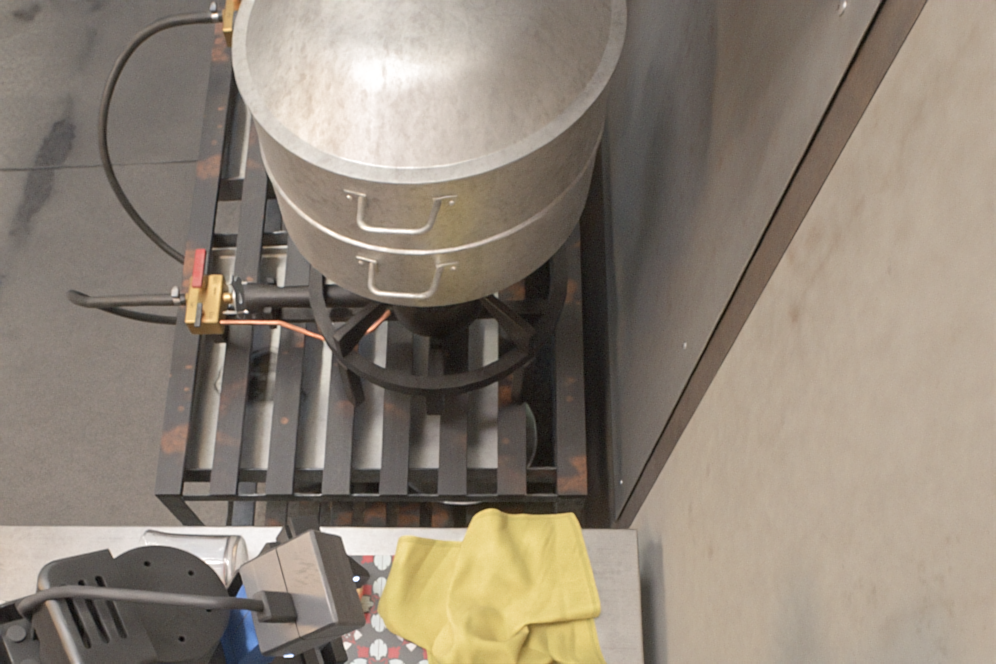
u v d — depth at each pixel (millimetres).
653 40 997
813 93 524
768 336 611
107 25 2076
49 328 1831
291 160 742
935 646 388
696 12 804
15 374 1805
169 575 347
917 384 407
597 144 800
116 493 1698
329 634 331
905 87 422
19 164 1975
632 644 889
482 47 663
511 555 913
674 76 889
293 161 740
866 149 463
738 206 668
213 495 1170
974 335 361
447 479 1137
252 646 353
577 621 900
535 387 1672
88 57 2051
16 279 1878
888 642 431
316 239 834
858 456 467
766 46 610
